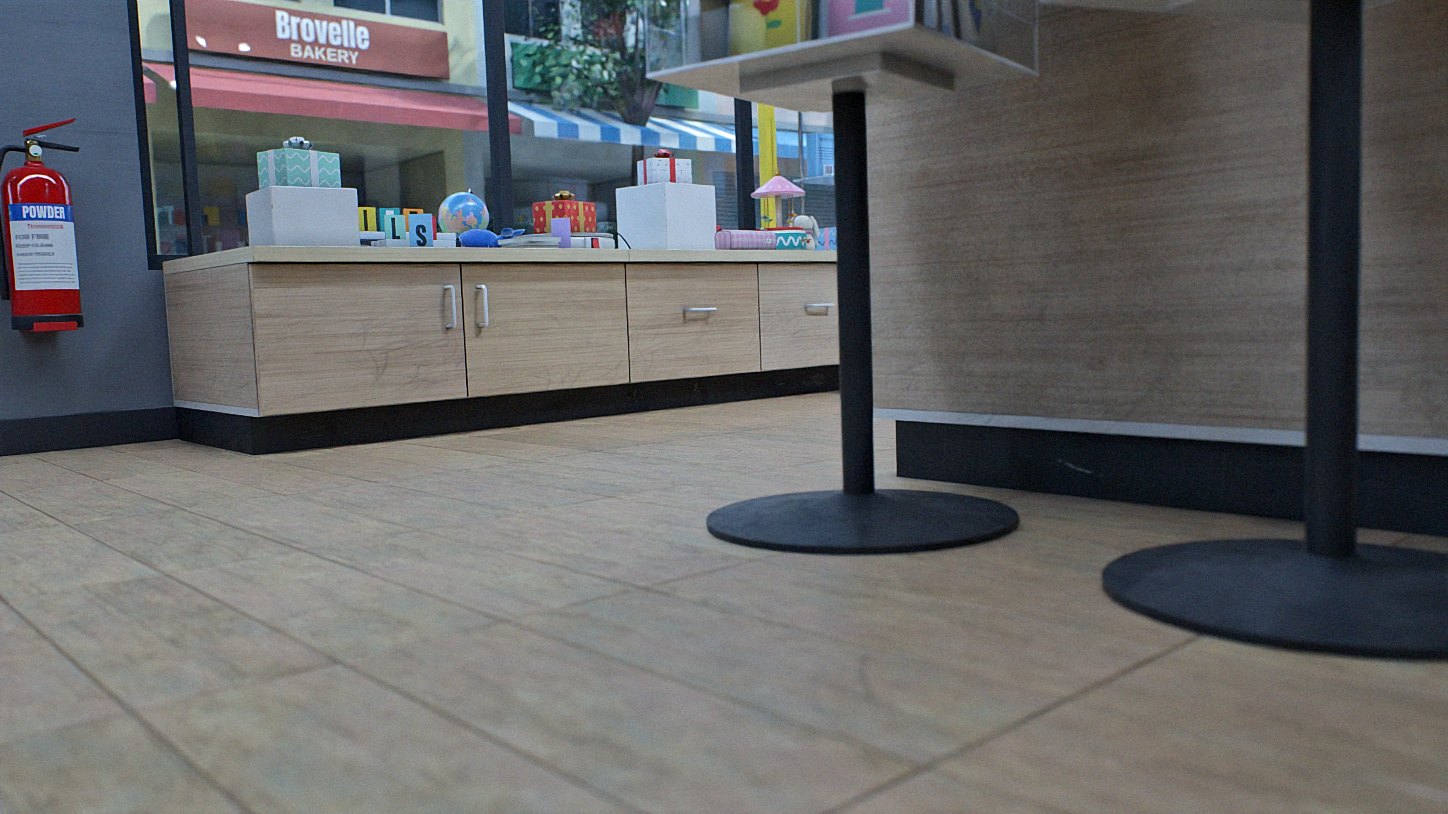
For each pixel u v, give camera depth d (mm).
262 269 2504
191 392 2869
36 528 1722
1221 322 1464
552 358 3022
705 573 1270
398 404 2754
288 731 827
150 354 2967
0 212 2731
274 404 2533
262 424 2586
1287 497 1440
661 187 3673
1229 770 701
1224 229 1451
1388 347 1321
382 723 836
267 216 2589
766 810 669
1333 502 1065
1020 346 1691
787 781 708
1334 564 1061
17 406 2771
